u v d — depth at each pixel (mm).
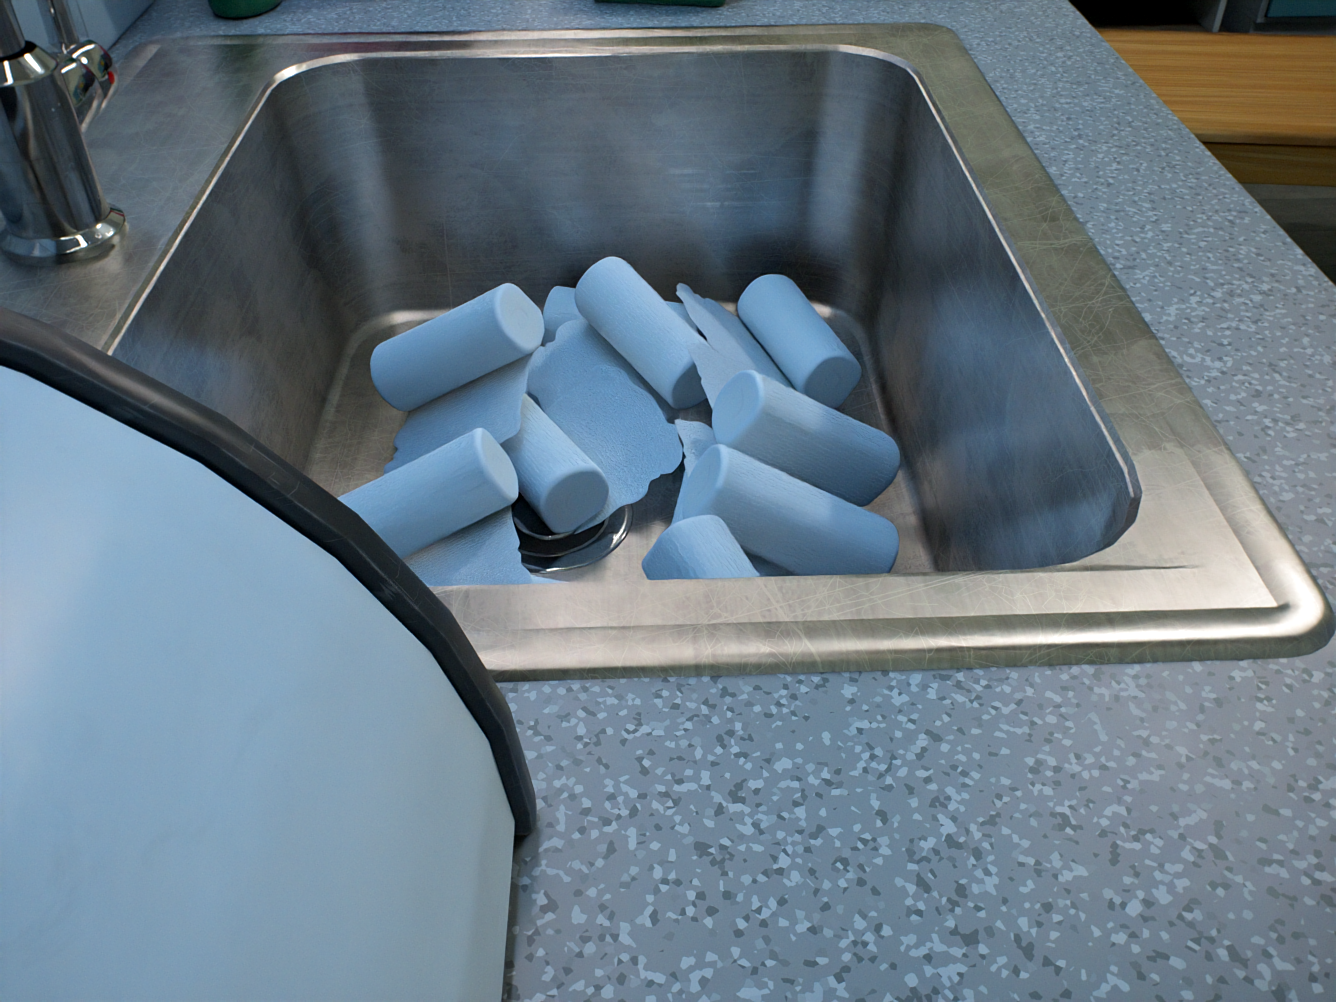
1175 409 417
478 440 560
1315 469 396
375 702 216
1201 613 340
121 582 181
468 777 243
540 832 288
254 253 621
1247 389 433
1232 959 262
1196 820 290
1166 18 3518
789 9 770
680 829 289
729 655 328
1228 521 372
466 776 242
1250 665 329
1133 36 2050
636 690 323
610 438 667
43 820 150
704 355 645
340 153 730
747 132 739
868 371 747
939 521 606
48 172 488
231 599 196
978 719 315
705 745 309
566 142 739
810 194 764
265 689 192
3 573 168
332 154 726
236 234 597
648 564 514
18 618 166
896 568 608
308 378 693
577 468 606
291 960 171
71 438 192
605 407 684
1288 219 2512
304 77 694
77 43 527
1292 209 2548
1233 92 1849
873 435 620
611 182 755
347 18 761
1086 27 739
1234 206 547
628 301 679
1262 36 2046
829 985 258
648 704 319
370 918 191
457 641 245
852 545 553
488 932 240
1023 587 350
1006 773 301
